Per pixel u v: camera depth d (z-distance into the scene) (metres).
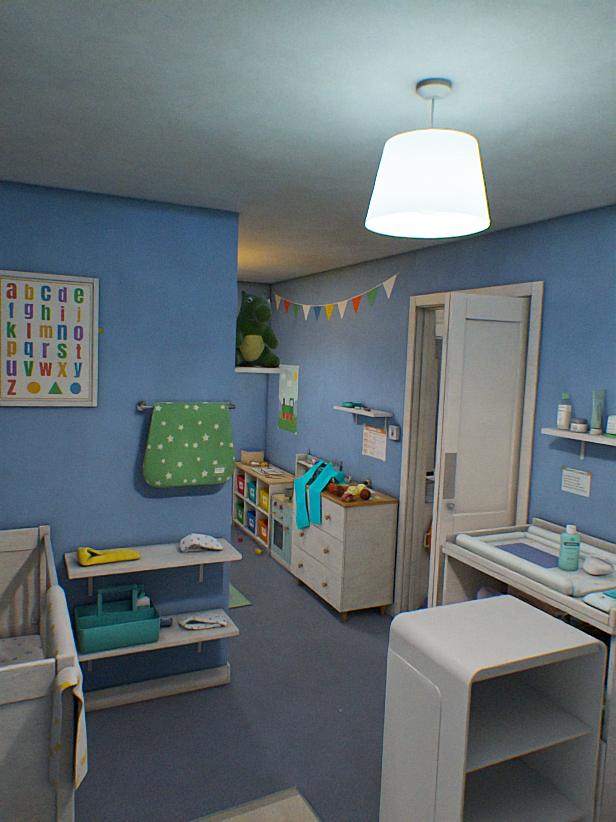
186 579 3.003
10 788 1.544
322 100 1.596
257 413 5.991
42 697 1.554
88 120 1.799
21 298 2.570
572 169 2.088
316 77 1.464
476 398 2.908
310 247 3.812
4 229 2.524
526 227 2.960
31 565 2.670
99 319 2.715
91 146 2.033
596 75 1.401
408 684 1.847
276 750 2.624
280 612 4.019
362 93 1.544
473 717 1.900
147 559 2.709
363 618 3.974
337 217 2.950
